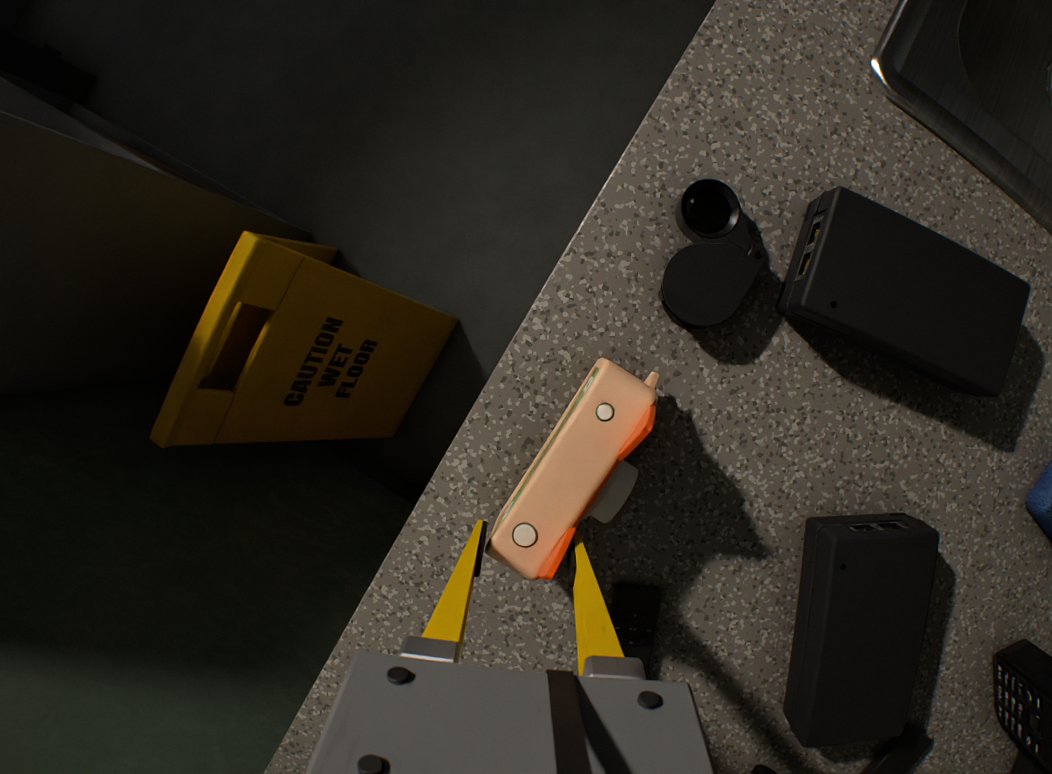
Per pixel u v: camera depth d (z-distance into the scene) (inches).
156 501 26.50
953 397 11.48
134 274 30.61
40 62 41.85
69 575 18.77
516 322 47.87
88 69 49.13
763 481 12.04
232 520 29.22
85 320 28.55
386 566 12.94
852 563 10.55
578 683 6.20
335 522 35.76
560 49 45.41
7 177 19.24
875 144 11.14
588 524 12.45
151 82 48.67
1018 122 16.52
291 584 27.29
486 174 46.96
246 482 33.70
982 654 11.91
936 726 12.17
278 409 33.58
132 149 42.95
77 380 30.25
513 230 47.20
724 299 10.98
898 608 10.54
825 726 10.89
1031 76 16.24
